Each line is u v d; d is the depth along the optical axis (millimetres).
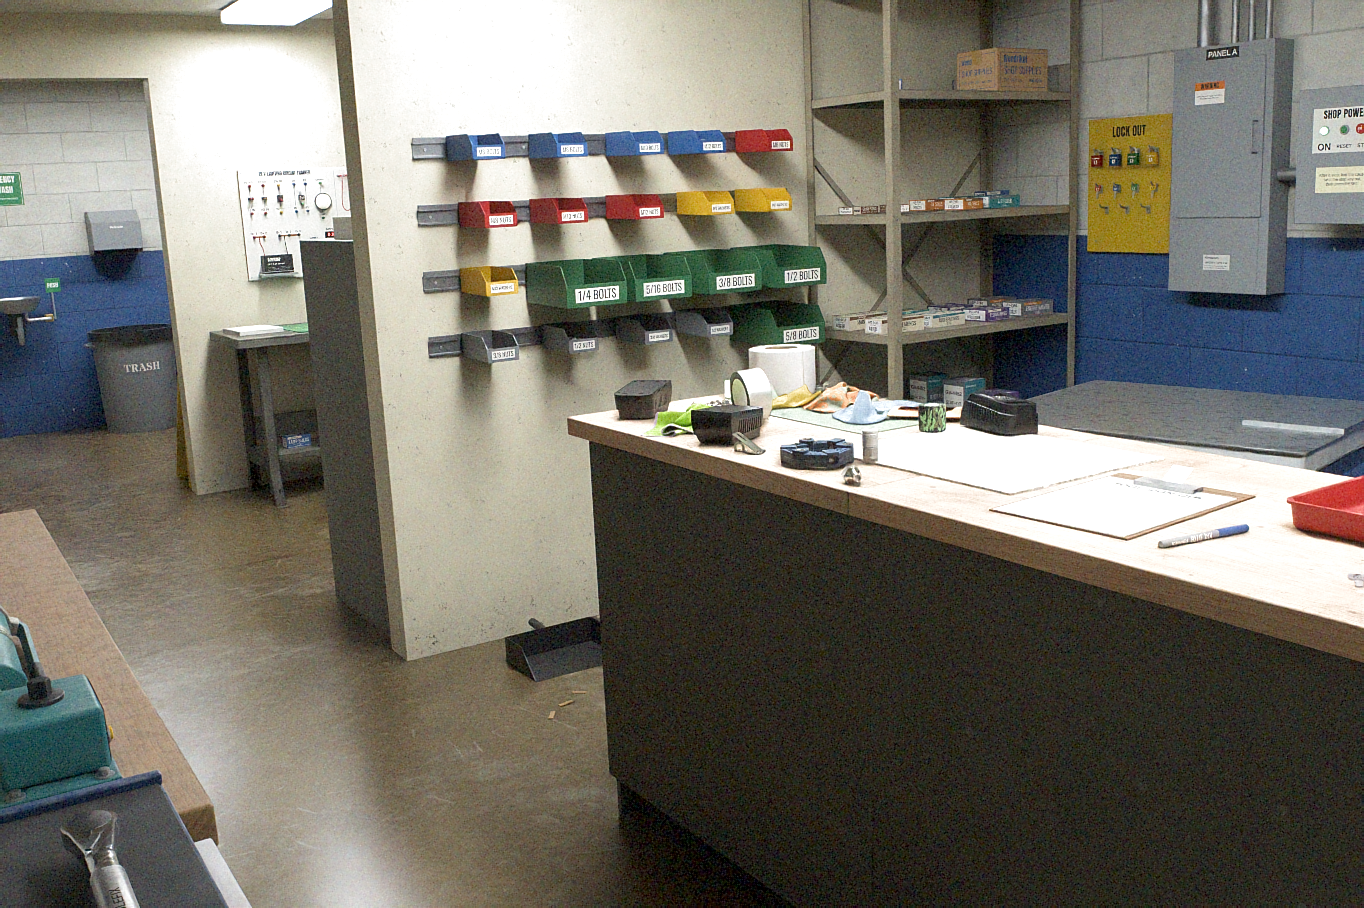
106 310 8823
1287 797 1447
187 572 5127
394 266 3808
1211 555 1566
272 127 6471
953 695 1907
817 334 4360
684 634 2560
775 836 2383
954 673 1898
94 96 8579
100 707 1230
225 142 6357
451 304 3925
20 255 8477
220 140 6343
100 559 5381
